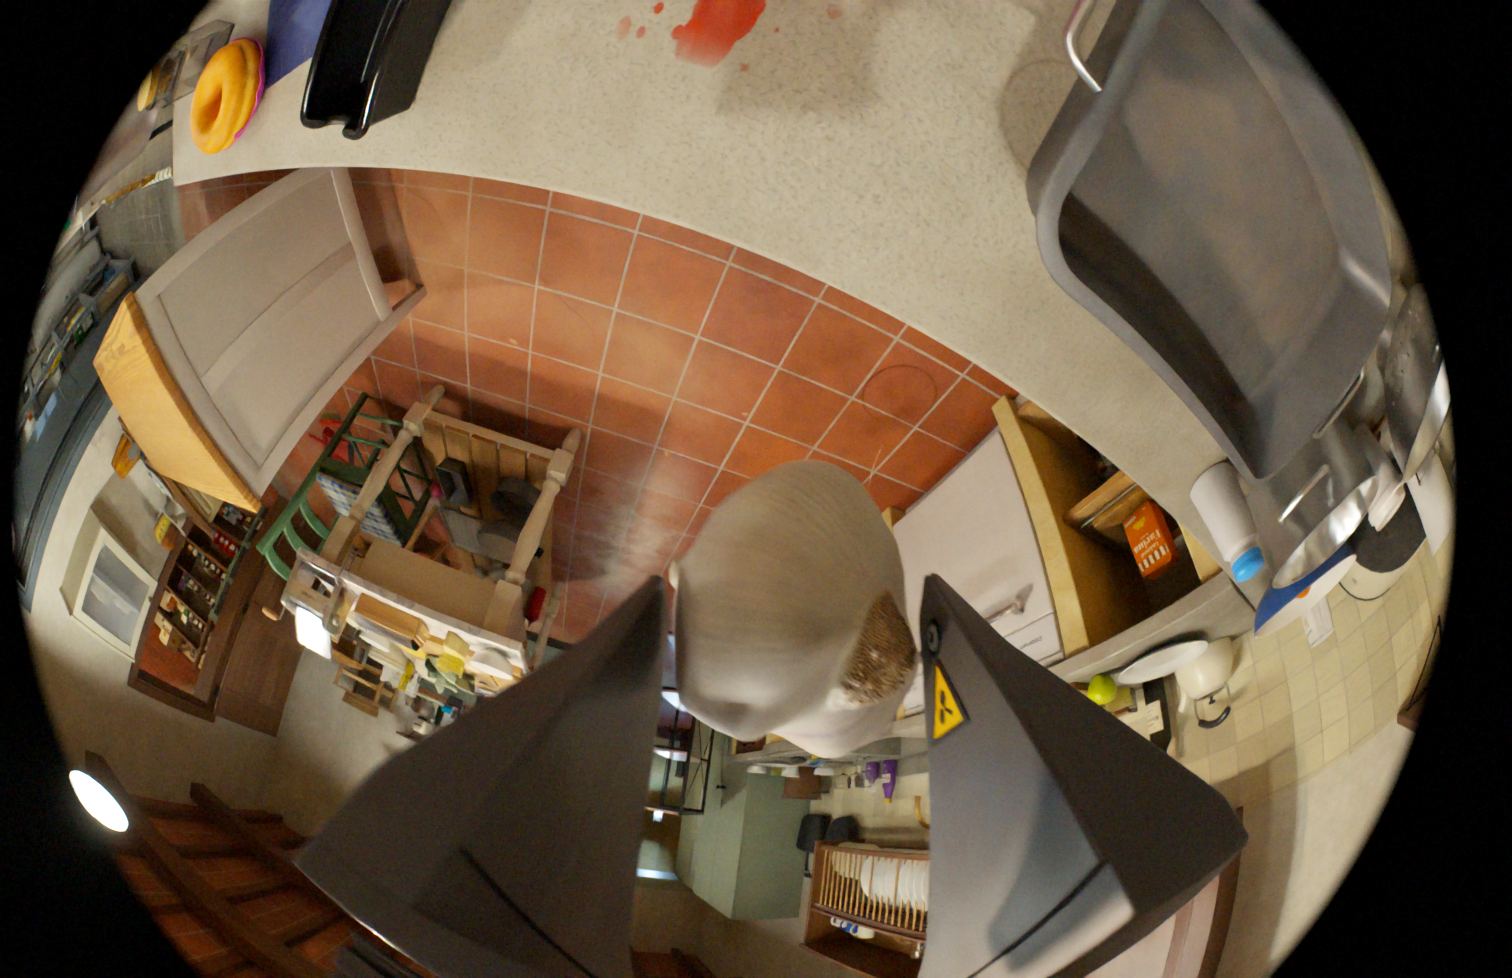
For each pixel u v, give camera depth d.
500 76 0.132
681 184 0.187
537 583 2.325
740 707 0.068
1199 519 0.317
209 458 0.470
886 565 0.082
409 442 1.339
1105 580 0.919
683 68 0.138
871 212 0.187
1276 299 0.120
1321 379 0.108
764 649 0.063
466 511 1.826
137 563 0.697
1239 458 0.173
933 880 0.058
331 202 0.638
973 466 1.333
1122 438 0.265
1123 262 0.165
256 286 0.506
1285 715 0.366
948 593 0.078
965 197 0.169
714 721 0.070
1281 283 0.109
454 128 0.152
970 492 1.314
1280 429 0.161
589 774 0.057
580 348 1.333
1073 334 0.213
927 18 0.100
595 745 0.060
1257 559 0.195
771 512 0.074
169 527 0.988
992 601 1.084
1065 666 0.759
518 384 1.469
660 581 0.093
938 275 0.207
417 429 1.362
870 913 1.360
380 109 0.112
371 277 0.886
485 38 0.112
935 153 0.156
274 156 0.124
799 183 0.181
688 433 1.587
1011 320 0.217
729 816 2.424
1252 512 0.260
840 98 0.143
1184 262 0.146
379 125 0.138
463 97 0.138
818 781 2.245
